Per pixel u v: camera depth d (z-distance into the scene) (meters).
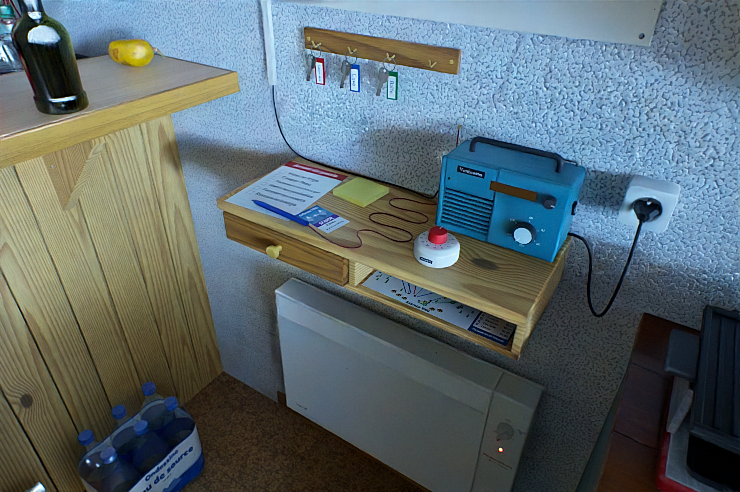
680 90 0.685
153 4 1.159
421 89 0.890
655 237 0.790
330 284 1.276
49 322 1.200
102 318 1.321
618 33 0.685
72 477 1.402
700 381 0.563
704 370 0.577
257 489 1.464
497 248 0.826
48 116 0.846
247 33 1.047
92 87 0.986
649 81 0.699
